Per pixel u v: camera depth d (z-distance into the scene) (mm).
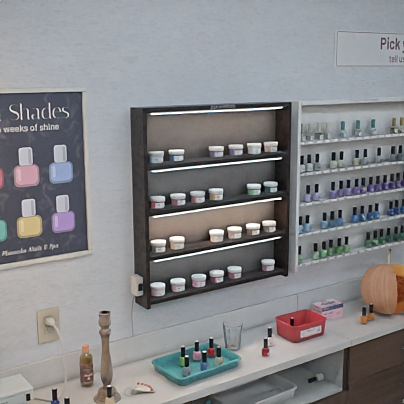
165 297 2457
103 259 2387
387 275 2884
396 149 3197
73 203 2279
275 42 2686
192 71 2481
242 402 2634
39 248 2233
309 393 2709
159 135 2426
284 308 2923
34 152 2171
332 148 2947
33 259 2221
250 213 2733
